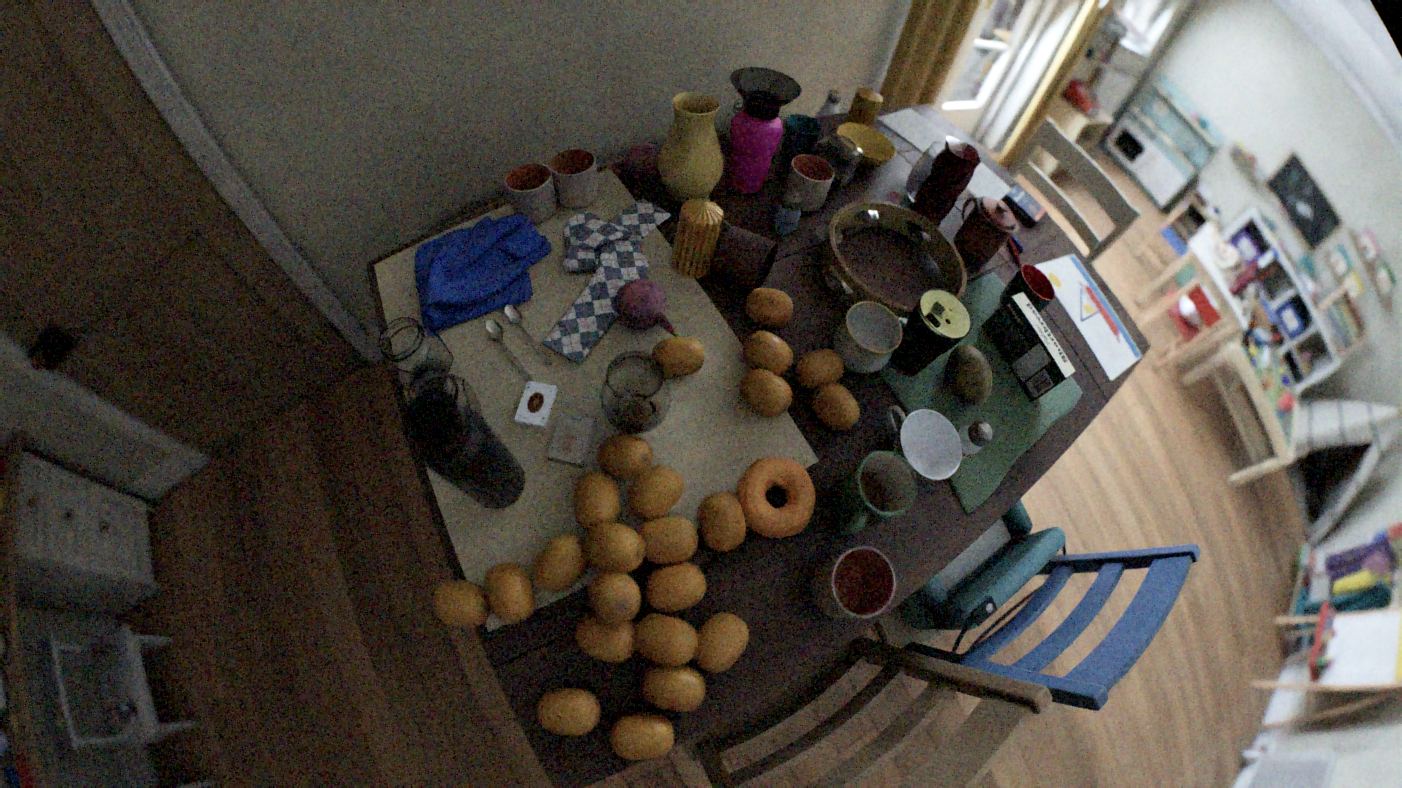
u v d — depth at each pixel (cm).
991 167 90.5
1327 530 99.7
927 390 64.5
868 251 75.0
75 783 44.7
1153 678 105.7
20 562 51.5
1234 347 119.0
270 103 62.5
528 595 49.0
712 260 69.9
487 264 70.1
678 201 76.4
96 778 55.1
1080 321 72.5
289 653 111.2
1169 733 94.6
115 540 95.8
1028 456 61.1
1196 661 104.9
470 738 107.0
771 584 54.3
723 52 107.2
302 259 98.6
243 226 81.1
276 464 134.3
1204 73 128.5
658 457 59.7
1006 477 59.8
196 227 72.0
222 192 70.1
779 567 55.1
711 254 67.4
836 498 56.0
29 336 49.0
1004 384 65.6
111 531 95.1
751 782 54.9
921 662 57.4
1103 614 118.0
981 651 62.3
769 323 65.2
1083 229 87.9
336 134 78.5
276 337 115.7
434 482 57.7
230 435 132.2
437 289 63.2
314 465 134.8
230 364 110.1
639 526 56.4
